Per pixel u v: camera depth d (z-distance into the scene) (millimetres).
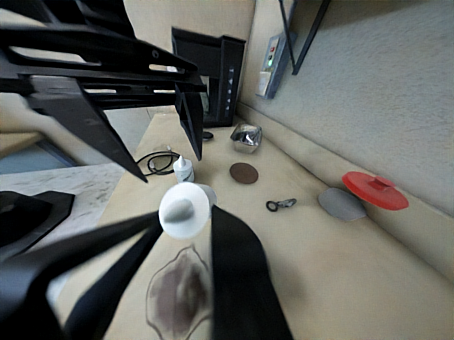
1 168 622
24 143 503
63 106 62
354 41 241
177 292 137
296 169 361
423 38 174
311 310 137
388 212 220
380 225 232
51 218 278
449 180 170
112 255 158
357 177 206
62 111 62
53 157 666
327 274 165
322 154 316
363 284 160
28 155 620
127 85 90
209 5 459
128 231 60
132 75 91
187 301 133
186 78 119
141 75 95
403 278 170
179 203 70
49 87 65
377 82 220
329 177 308
